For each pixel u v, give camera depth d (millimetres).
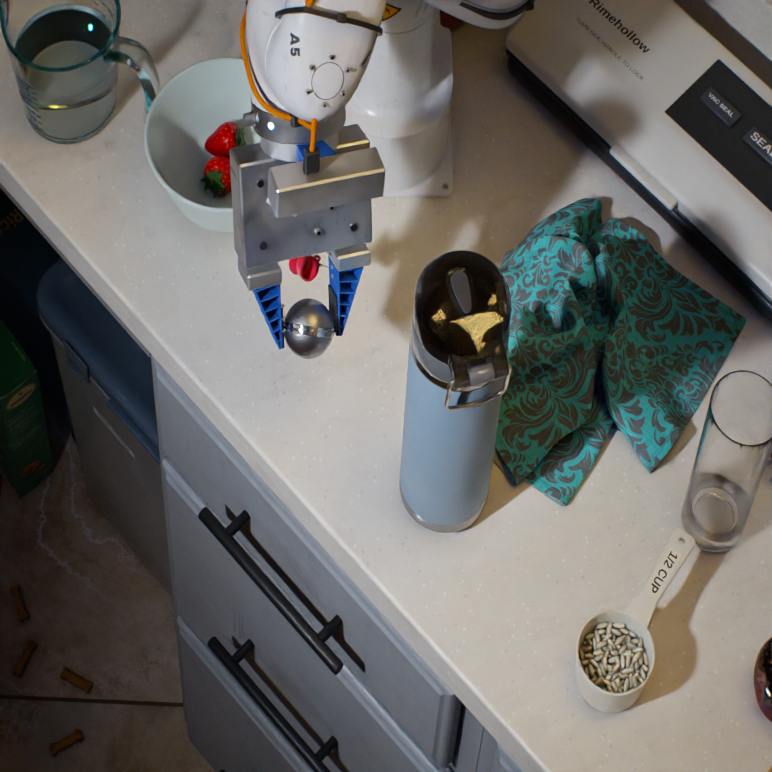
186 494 1980
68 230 1854
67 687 2637
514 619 1684
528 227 1876
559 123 1936
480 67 1965
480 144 1919
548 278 1804
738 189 1813
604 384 1751
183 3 1990
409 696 1780
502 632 1678
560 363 1762
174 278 1833
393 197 1886
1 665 2648
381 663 1791
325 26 1472
